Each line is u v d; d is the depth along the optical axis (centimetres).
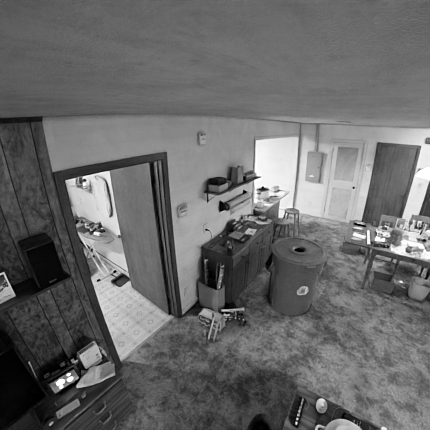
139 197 239.1
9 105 69.3
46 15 19.7
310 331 248.2
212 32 27.7
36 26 21.6
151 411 171.7
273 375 201.0
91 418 132.0
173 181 223.5
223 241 295.9
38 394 119.8
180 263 259.5
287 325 259.9
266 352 226.7
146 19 23.1
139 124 176.9
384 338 226.5
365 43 28.6
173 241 240.0
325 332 244.6
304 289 255.0
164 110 156.5
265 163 624.7
